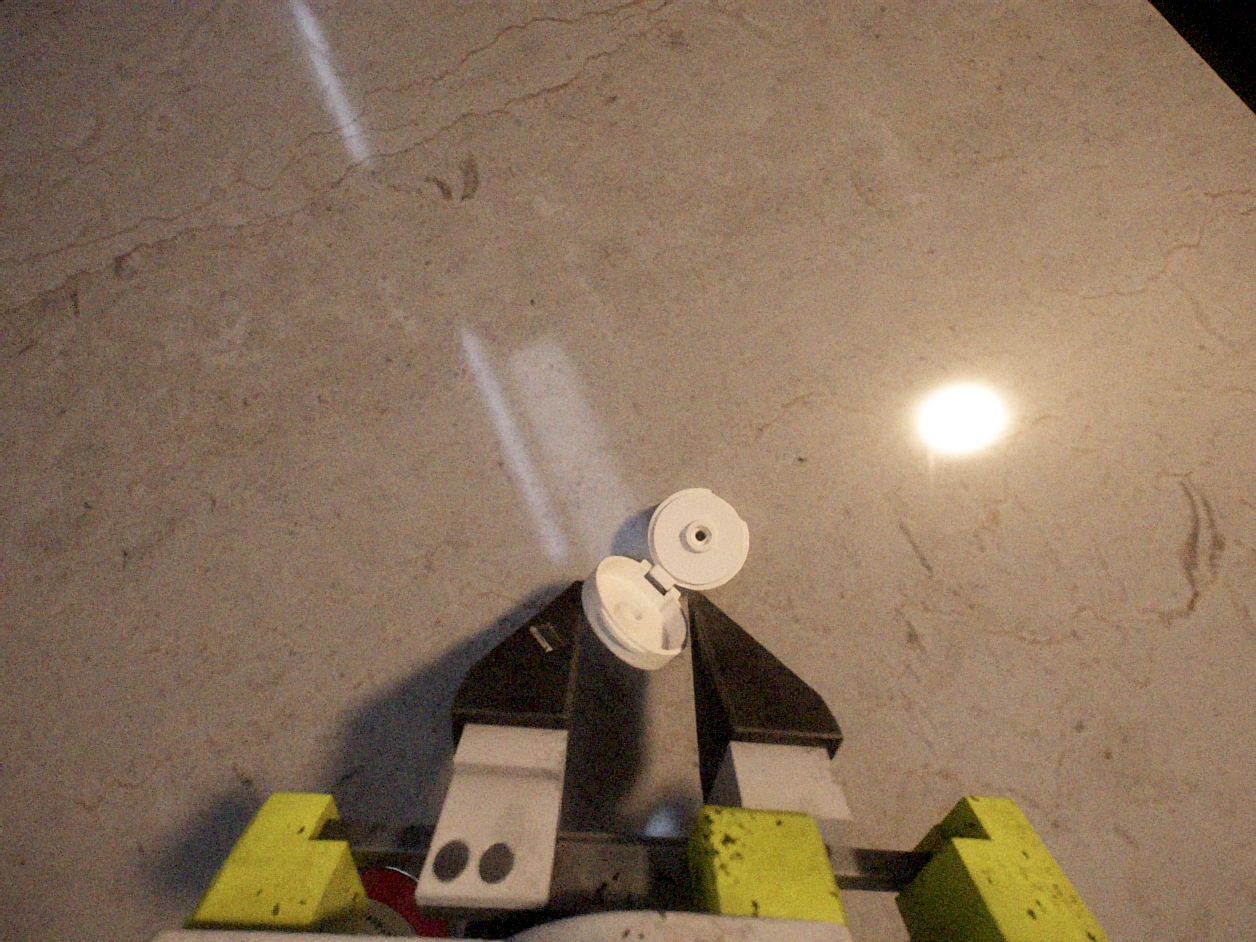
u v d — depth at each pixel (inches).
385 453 7.76
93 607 7.49
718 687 4.40
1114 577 6.85
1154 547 6.90
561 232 8.43
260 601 7.38
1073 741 6.46
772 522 7.24
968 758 6.48
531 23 9.41
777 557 7.13
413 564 7.38
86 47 9.84
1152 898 6.07
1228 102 8.30
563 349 7.98
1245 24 23.80
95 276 8.72
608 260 8.28
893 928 6.13
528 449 7.66
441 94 9.17
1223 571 6.79
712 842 3.09
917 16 8.99
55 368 8.37
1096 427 7.29
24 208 9.10
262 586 7.42
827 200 8.30
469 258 8.42
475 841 3.25
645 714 6.78
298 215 8.77
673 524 6.50
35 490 7.93
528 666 4.34
